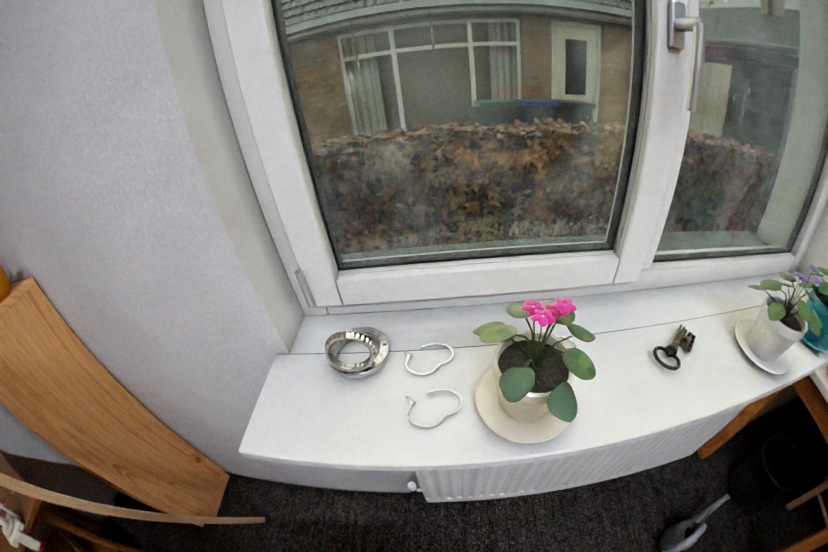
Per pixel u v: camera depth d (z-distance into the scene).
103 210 0.341
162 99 0.256
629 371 0.401
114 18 0.178
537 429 0.350
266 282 0.470
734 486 0.731
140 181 0.318
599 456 0.624
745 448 0.837
